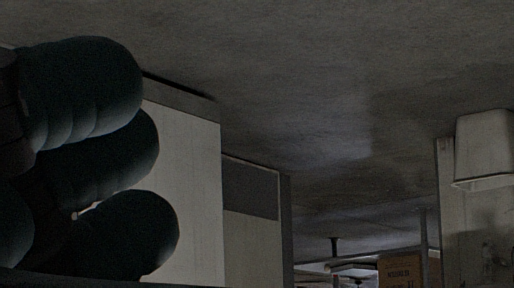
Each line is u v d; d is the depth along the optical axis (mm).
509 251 4300
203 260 3568
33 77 115
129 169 144
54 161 136
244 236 4659
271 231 4861
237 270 4584
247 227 4688
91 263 152
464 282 4378
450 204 4462
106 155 140
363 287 10668
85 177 139
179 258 3461
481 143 4092
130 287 59
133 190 161
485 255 4115
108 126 123
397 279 6445
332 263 6624
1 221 127
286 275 4997
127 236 156
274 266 4852
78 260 151
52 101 116
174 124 3514
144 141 144
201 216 3585
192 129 3595
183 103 3567
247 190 4717
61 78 117
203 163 3626
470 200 4417
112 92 121
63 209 139
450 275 4431
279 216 4936
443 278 4454
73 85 117
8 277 61
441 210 4482
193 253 3526
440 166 4505
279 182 4968
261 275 4748
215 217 3652
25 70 114
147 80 3420
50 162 136
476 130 4115
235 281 4562
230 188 4600
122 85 122
